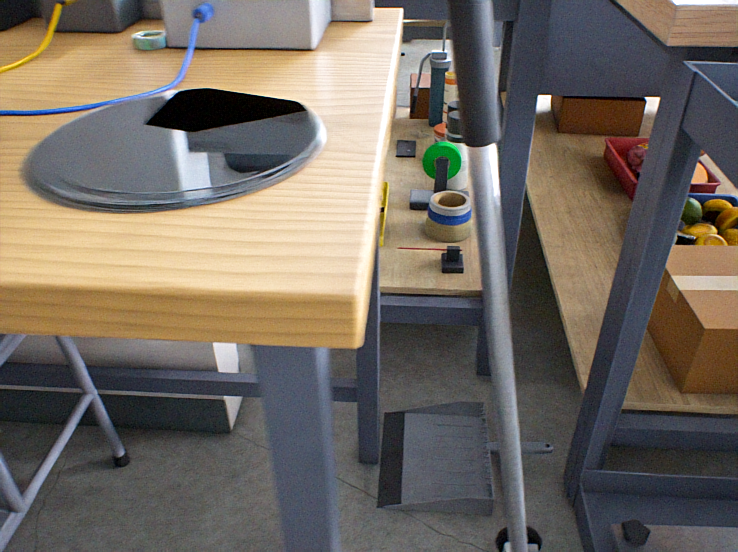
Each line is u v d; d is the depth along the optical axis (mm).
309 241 354
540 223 1625
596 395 928
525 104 1098
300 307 317
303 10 645
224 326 327
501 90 2466
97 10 719
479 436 1339
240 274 327
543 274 1837
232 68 620
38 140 475
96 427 1370
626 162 1915
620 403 1045
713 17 667
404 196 1752
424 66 3507
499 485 1241
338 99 545
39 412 1360
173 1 650
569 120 2088
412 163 1929
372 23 766
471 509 1182
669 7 681
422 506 1187
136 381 1218
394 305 1377
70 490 1238
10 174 427
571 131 2108
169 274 328
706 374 1099
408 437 1336
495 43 3731
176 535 1157
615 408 1053
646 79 1952
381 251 1521
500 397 638
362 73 605
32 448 1324
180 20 660
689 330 1094
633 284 789
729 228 1562
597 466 1137
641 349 1225
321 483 458
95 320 332
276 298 315
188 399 1303
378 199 442
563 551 1126
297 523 488
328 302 313
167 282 322
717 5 661
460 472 1263
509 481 710
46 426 1374
